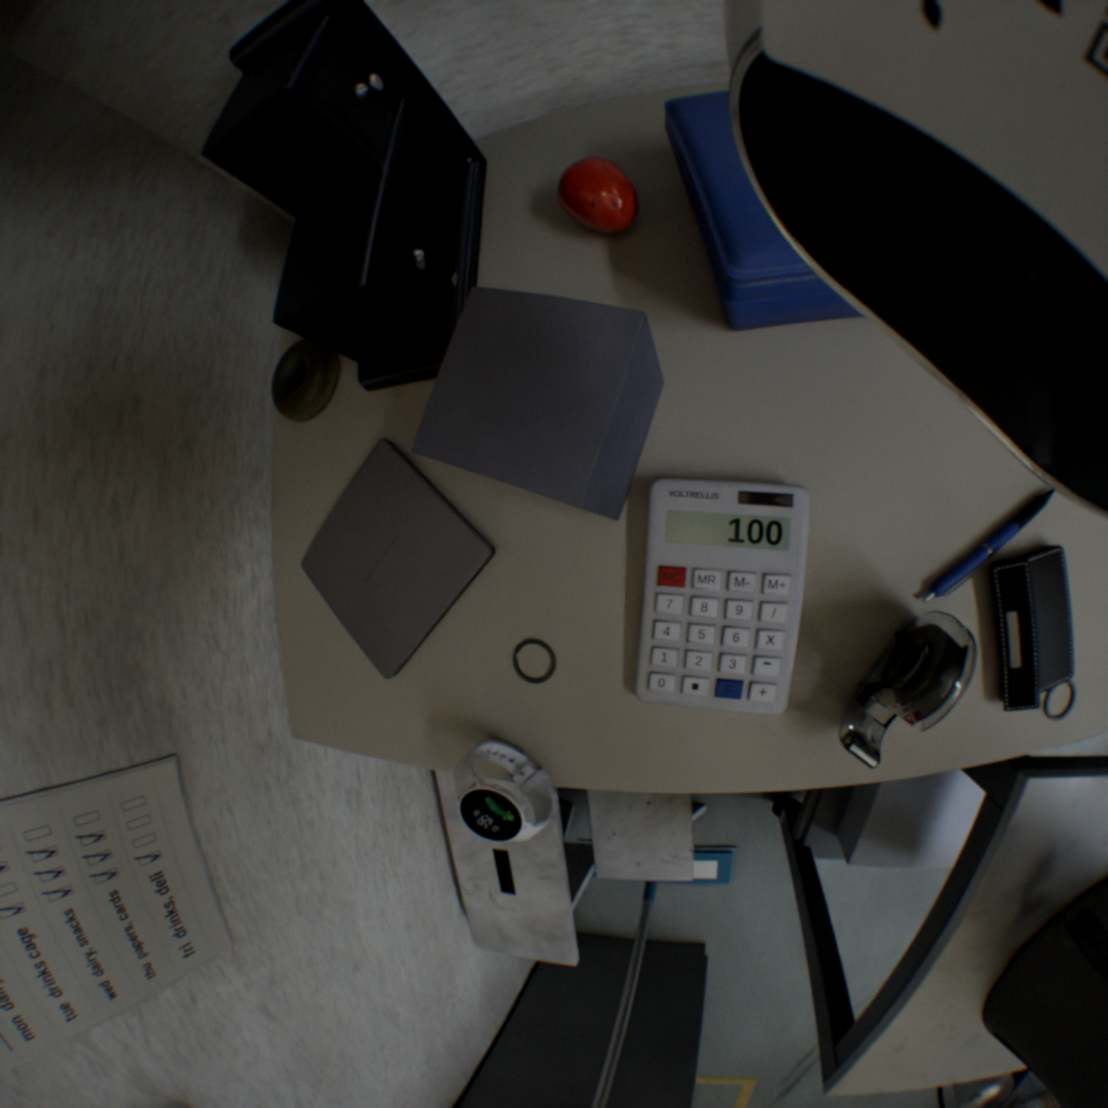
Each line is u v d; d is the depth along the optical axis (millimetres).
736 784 272
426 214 294
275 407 418
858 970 771
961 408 227
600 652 306
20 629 184
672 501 274
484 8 210
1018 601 195
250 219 378
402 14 204
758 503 257
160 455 311
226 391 379
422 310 305
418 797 623
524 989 843
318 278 251
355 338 309
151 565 300
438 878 628
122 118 196
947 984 193
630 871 767
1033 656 186
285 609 404
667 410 294
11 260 151
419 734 351
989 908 193
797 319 255
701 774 280
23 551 192
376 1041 387
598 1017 716
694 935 941
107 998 139
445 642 344
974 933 194
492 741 309
